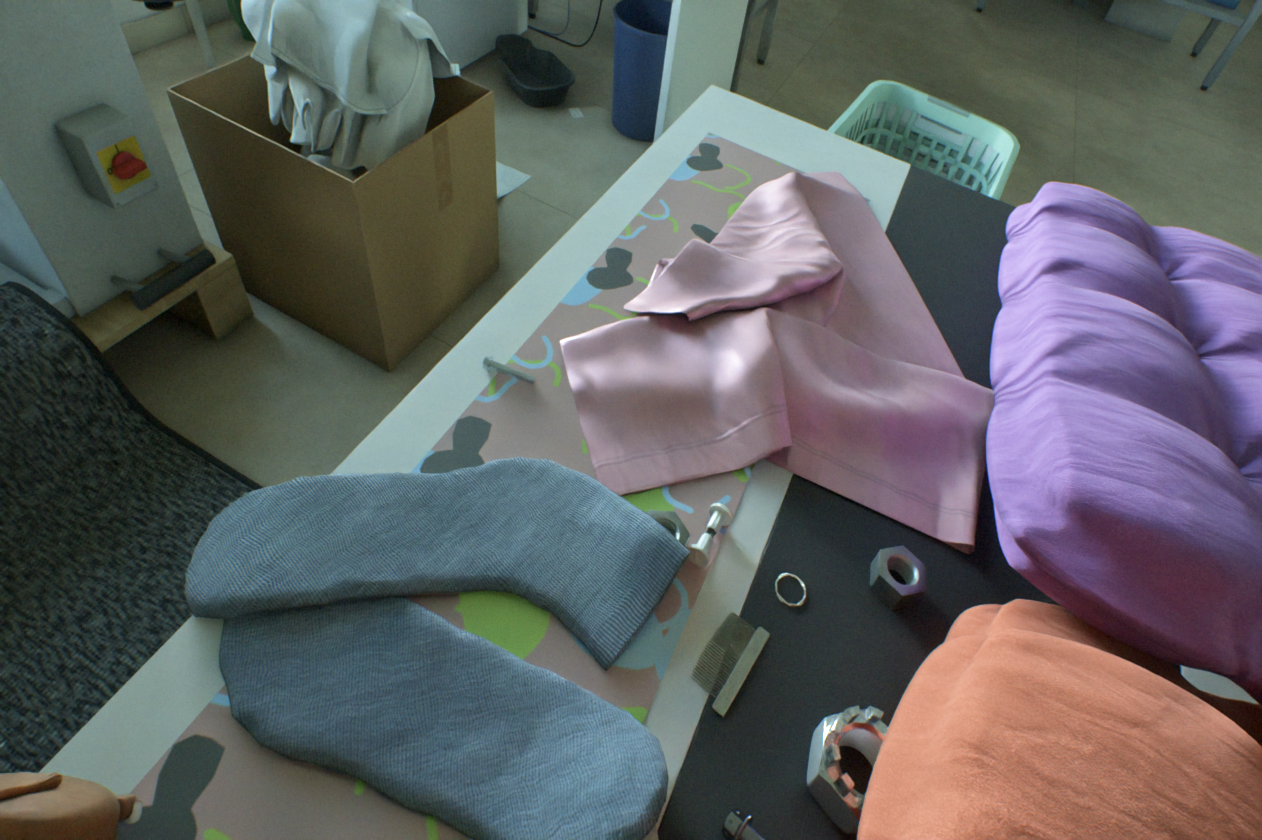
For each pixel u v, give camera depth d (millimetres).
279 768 314
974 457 499
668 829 324
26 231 1127
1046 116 2930
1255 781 227
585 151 2171
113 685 1010
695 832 325
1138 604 310
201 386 1377
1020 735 228
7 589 1070
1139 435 338
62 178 1131
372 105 1196
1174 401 394
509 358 499
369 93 1202
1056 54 3452
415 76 1250
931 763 238
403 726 325
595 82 2480
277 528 371
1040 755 223
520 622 375
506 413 465
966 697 245
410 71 1239
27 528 1129
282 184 1258
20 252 1194
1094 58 3503
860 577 428
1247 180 2833
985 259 684
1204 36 3703
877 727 345
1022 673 246
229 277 1420
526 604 382
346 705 327
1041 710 234
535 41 2616
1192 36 4023
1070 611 342
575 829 298
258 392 1390
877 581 416
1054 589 341
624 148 2220
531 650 366
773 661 384
